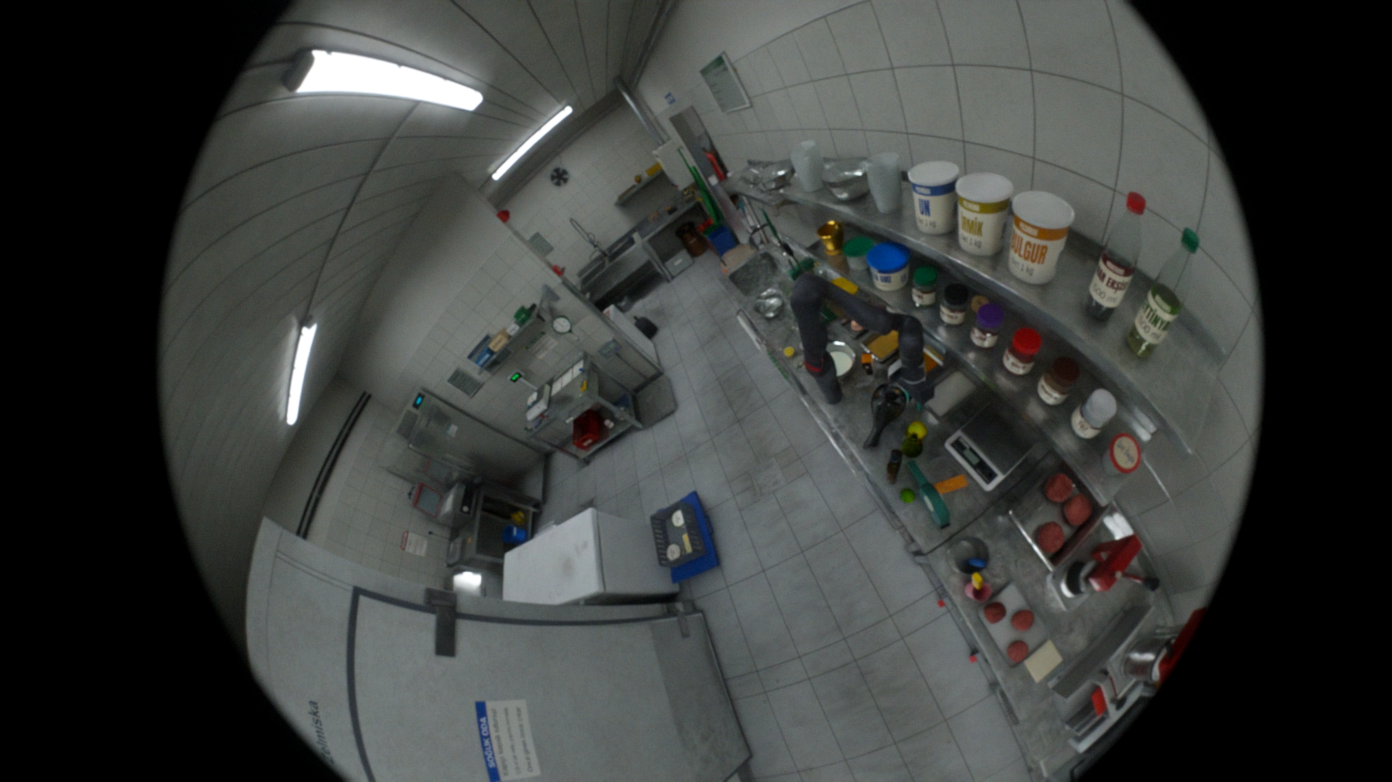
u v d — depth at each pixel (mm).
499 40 699
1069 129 242
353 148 503
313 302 871
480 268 2122
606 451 3263
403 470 2219
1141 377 209
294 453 1230
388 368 2266
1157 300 156
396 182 1001
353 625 319
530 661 722
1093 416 365
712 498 2273
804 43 685
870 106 696
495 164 2422
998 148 434
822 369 1069
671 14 1071
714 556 1825
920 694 866
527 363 2848
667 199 4640
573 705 695
